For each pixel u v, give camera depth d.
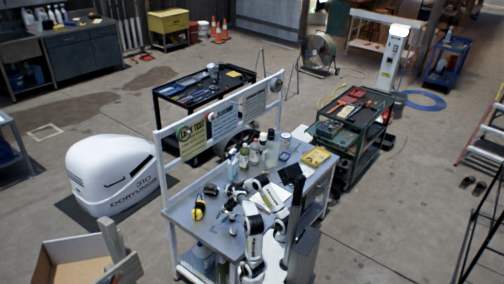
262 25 8.967
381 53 8.234
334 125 3.514
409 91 6.483
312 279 1.981
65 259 3.009
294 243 1.724
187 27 7.672
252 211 1.679
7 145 3.718
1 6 5.245
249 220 1.614
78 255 3.023
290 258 1.736
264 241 2.056
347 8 8.777
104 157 3.216
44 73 5.843
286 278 1.834
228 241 2.314
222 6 9.236
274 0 8.451
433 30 6.701
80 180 3.228
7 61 5.073
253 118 3.004
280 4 8.400
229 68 4.782
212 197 2.659
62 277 2.922
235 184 2.021
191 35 8.000
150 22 7.296
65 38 5.560
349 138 3.473
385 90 6.453
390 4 11.458
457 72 6.893
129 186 3.503
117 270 1.763
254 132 4.047
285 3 8.309
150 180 3.729
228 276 2.617
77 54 5.810
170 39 7.722
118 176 3.353
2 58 5.011
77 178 3.248
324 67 7.087
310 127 3.613
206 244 2.316
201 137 2.521
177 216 2.477
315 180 2.894
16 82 5.320
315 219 3.415
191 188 2.667
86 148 3.271
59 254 2.960
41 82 5.602
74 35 5.655
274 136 3.163
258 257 1.706
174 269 2.870
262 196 2.048
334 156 3.199
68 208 3.567
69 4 6.164
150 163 3.641
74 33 5.643
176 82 4.252
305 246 1.712
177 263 2.846
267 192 2.025
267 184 2.051
